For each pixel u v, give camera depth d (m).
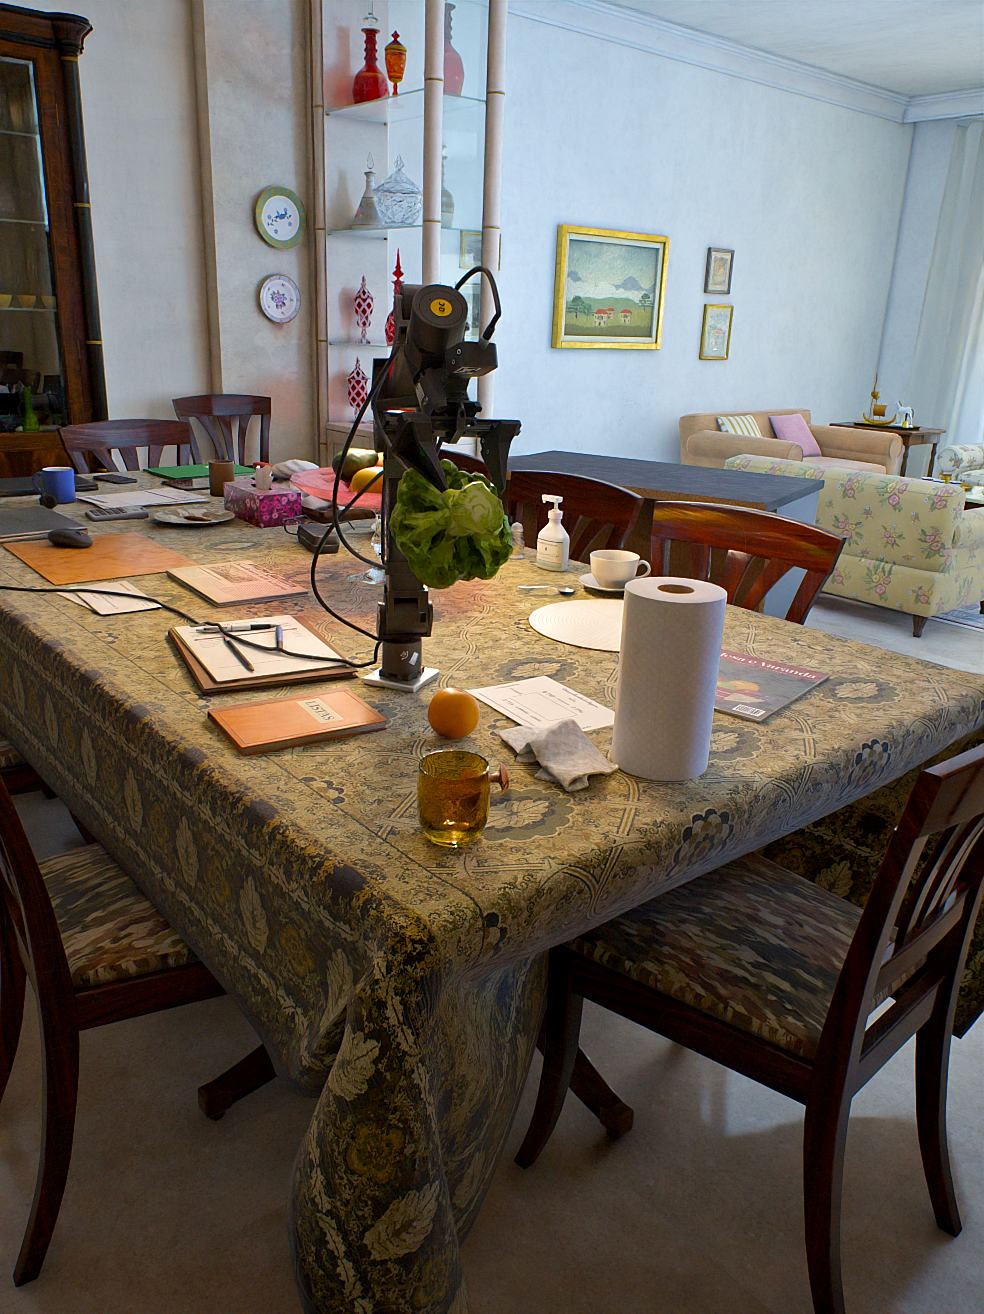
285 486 2.978
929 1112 1.515
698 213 6.712
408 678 1.533
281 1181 1.592
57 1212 1.409
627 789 1.231
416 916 0.942
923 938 1.281
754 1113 1.765
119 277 4.504
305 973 1.110
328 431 5.098
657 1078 1.838
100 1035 1.894
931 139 7.906
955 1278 1.470
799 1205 1.583
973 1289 1.455
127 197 4.434
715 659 1.229
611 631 1.844
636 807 1.181
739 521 2.300
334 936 1.028
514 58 5.490
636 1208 1.567
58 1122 1.370
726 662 1.690
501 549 1.154
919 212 8.079
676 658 1.203
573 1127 1.720
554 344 6.184
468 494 1.035
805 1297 1.433
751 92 6.719
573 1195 1.586
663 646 1.201
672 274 6.713
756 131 6.851
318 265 4.871
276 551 2.376
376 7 4.671
